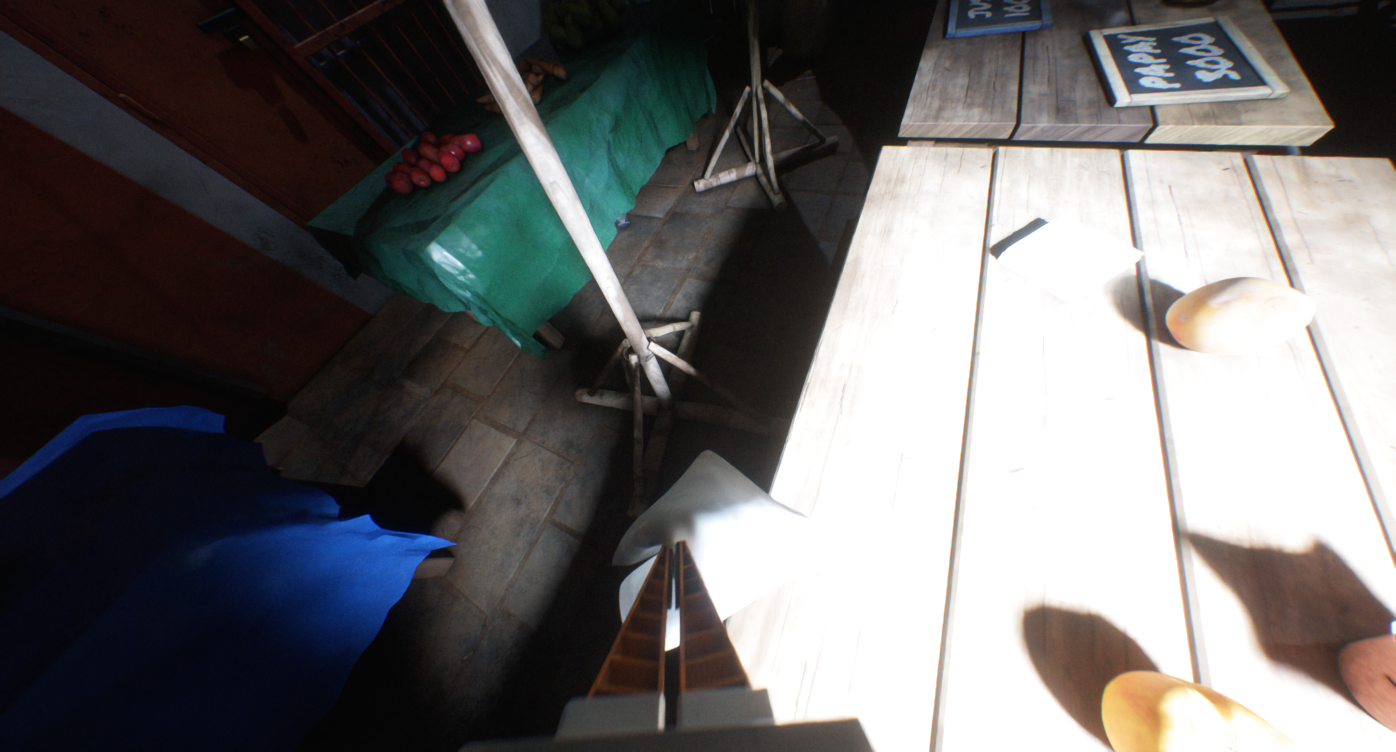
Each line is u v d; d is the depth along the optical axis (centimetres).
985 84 56.9
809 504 32.3
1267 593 23.6
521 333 116.1
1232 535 25.4
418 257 92.4
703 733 8.0
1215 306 28.5
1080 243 37.8
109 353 120.6
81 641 51.6
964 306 39.0
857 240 47.3
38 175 106.6
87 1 108.6
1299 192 37.5
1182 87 46.5
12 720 48.0
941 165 51.2
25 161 104.5
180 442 81.1
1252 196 38.3
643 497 103.4
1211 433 28.6
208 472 74.3
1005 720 23.2
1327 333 30.5
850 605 28.0
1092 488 28.5
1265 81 43.8
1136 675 20.7
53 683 50.1
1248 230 36.5
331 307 174.2
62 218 111.3
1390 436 26.3
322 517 73.3
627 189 144.3
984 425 32.5
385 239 98.1
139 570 55.3
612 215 141.5
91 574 57.0
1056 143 53.5
